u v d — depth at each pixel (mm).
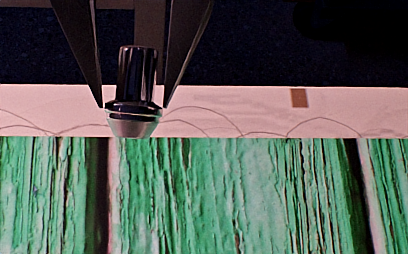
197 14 505
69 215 629
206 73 2036
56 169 652
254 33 2108
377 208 634
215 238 619
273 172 651
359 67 2050
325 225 625
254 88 699
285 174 650
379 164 656
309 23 2075
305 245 616
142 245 616
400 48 2085
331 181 647
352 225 625
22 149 662
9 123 678
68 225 624
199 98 693
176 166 654
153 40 909
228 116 683
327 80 2026
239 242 617
